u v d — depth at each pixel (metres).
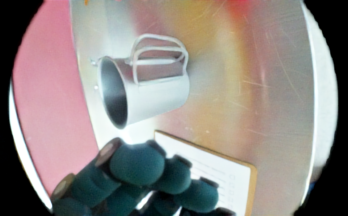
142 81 0.161
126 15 0.316
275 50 0.135
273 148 0.156
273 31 0.132
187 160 0.054
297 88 0.128
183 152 0.270
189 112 0.242
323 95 0.692
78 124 0.368
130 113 0.160
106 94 0.228
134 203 0.059
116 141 0.056
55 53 0.330
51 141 0.322
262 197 0.176
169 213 0.061
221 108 0.196
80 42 0.351
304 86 0.123
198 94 0.219
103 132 0.391
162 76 0.187
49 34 0.317
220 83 0.189
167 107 0.212
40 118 0.308
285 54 0.129
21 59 0.274
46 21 0.308
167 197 0.061
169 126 0.291
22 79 0.279
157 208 0.062
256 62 0.151
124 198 0.058
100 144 0.385
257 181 0.178
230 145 0.198
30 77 0.292
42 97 0.312
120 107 0.237
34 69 0.298
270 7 0.127
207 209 0.051
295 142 0.138
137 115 0.175
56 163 0.327
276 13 0.125
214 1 0.167
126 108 0.241
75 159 0.359
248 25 0.147
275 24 0.128
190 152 0.256
